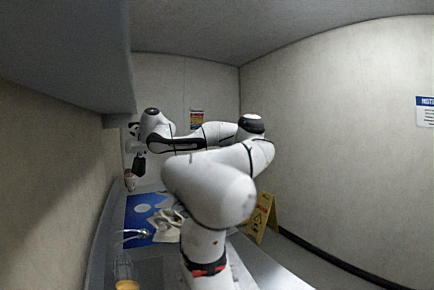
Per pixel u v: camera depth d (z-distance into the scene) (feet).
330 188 3.594
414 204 1.218
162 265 1.289
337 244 3.091
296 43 4.055
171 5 2.565
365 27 1.867
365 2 1.206
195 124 6.314
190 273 0.924
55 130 0.821
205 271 0.872
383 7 0.959
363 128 2.671
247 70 6.557
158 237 1.751
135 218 2.143
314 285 2.485
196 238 0.866
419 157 1.249
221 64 6.575
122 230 1.498
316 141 4.023
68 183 0.986
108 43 0.374
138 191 3.230
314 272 2.961
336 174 3.438
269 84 5.510
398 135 1.792
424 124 1.085
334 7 1.896
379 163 2.286
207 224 0.763
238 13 2.998
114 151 3.658
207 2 2.577
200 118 6.394
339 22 2.354
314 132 4.064
